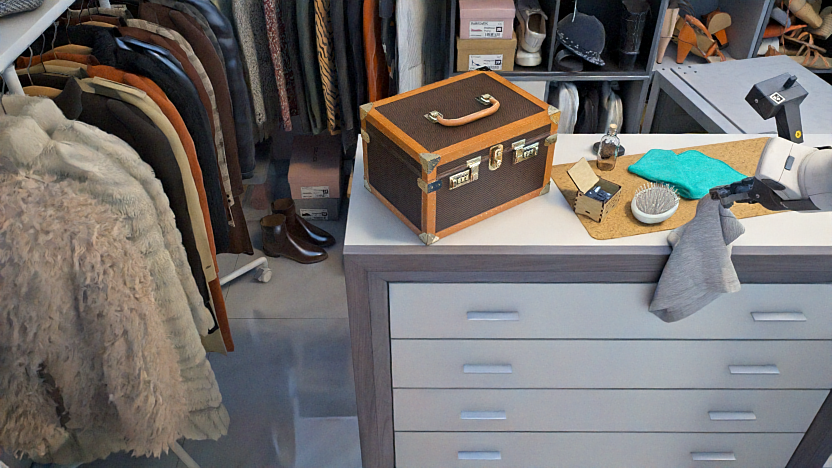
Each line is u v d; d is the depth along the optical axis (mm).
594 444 1661
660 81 2111
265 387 2247
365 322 1384
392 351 1455
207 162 1788
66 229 1246
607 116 2586
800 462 1690
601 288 1336
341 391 2234
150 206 1496
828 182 924
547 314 1382
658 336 1421
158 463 2033
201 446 2077
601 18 2643
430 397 1551
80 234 1258
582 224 1335
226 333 2119
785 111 983
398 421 1608
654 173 1439
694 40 2410
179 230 1671
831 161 924
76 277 1307
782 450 1671
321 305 2537
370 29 2301
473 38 2356
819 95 1990
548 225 1333
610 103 2561
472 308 1373
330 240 2791
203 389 1807
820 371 1486
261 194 2960
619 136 1586
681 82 2056
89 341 1396
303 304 2541
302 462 2034
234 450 2066
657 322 1395
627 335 1419
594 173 1369
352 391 2233
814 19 2416
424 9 2419
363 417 1581
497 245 1287
